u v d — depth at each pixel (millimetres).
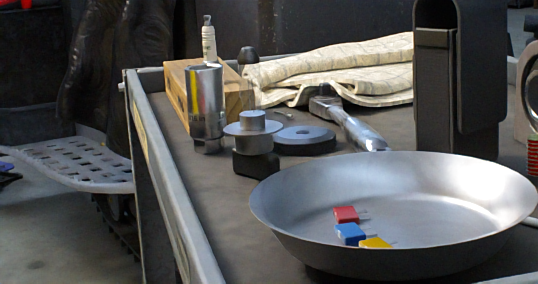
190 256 386
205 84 625
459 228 435
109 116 1604
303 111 764
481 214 450
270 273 419
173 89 791
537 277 339
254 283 408
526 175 547
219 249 453
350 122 640
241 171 578
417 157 491
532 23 3317
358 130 615
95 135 2318
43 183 3236
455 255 368
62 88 1630
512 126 670
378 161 494
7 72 2413
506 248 433
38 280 2337
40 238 2657
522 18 7143
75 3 2292
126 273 2350
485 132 566
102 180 1810
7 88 2420
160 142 584
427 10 552
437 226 439
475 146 560
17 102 2441
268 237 466
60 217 2841
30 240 2644
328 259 377
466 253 370
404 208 469
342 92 729
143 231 932
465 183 470
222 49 1430
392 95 771
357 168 492
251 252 446
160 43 1592
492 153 576
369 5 1348
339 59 826
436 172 483
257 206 420
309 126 660
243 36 1340
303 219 459
